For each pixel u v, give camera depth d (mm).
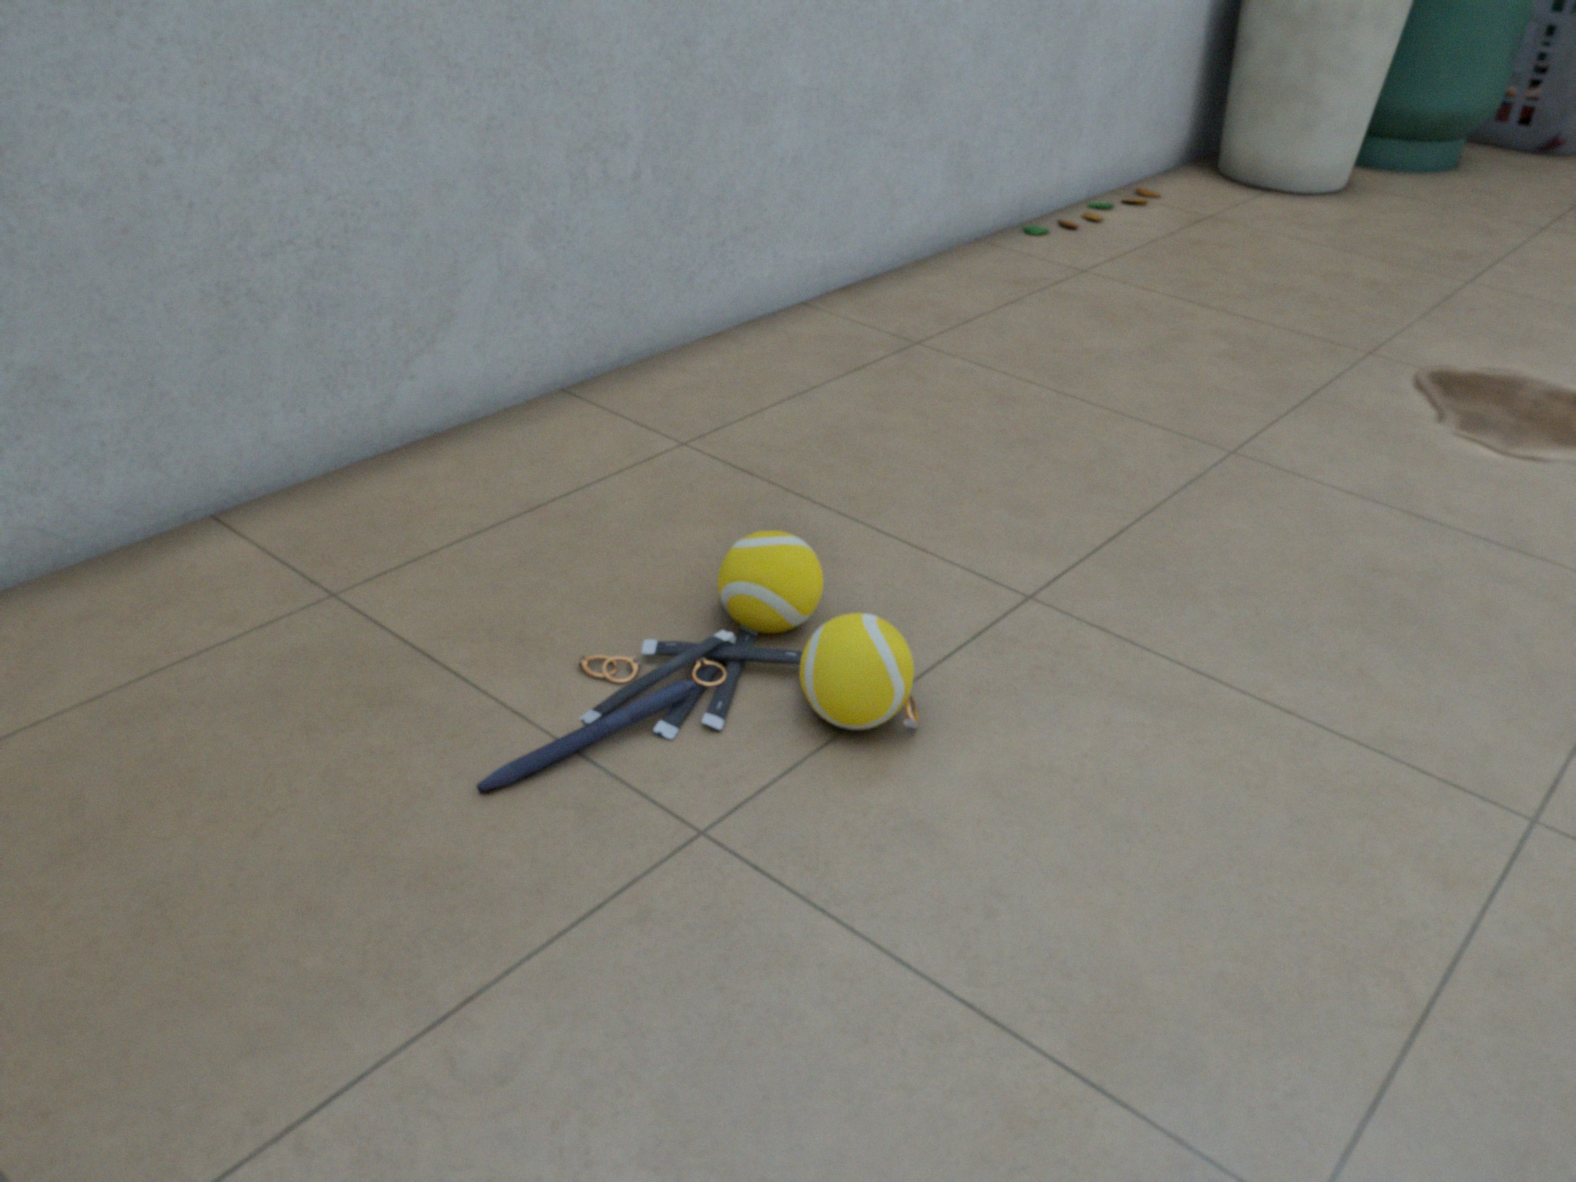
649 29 1099
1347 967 653
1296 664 876
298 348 962
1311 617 926
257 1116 549
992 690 832
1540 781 786
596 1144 547
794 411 1166
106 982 603
